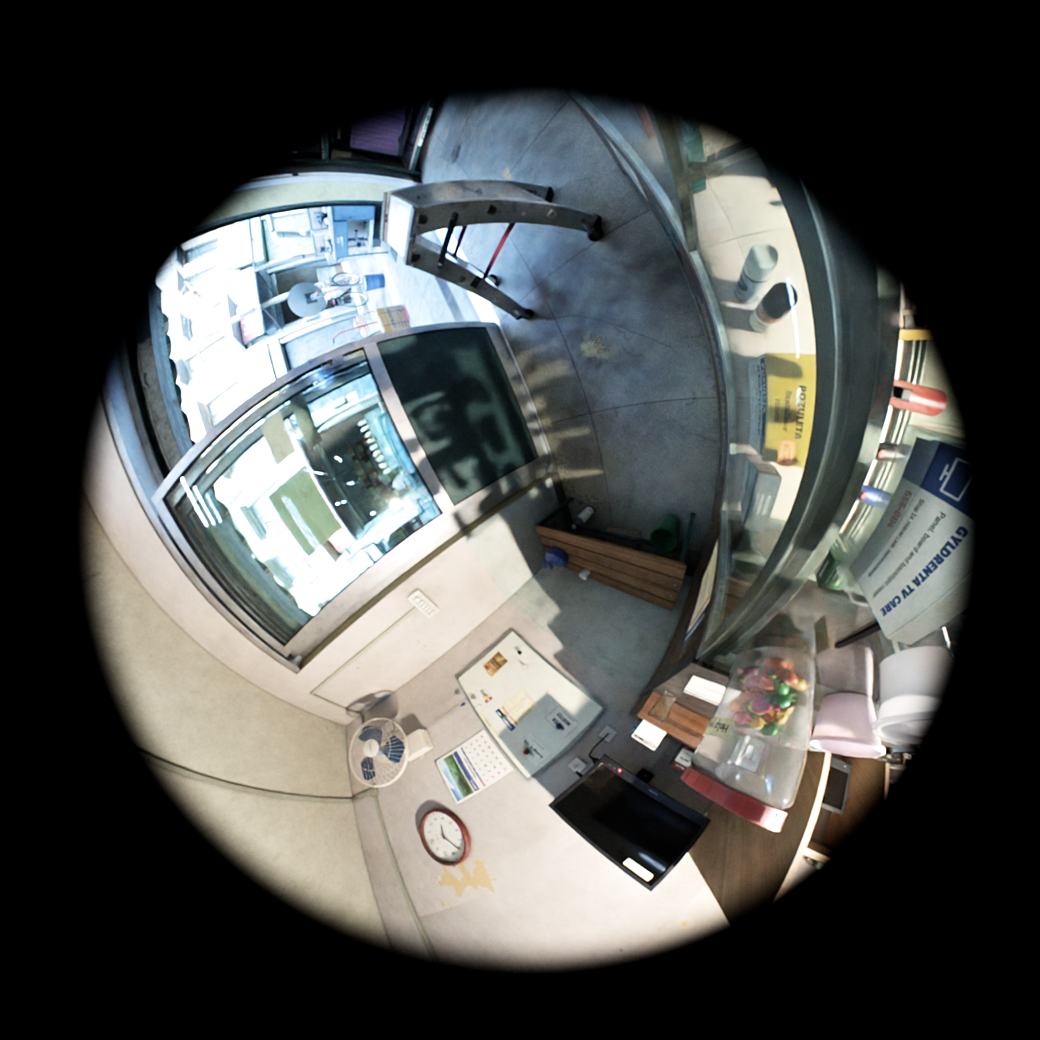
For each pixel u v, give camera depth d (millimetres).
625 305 364
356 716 603
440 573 991
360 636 697
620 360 590
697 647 204
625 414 775
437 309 903
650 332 400
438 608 1014
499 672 868
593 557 1034
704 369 358
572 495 1477
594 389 796
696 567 837
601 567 1031
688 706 258
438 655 1055
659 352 443
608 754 358
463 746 506
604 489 1200
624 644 779
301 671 399
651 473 871
